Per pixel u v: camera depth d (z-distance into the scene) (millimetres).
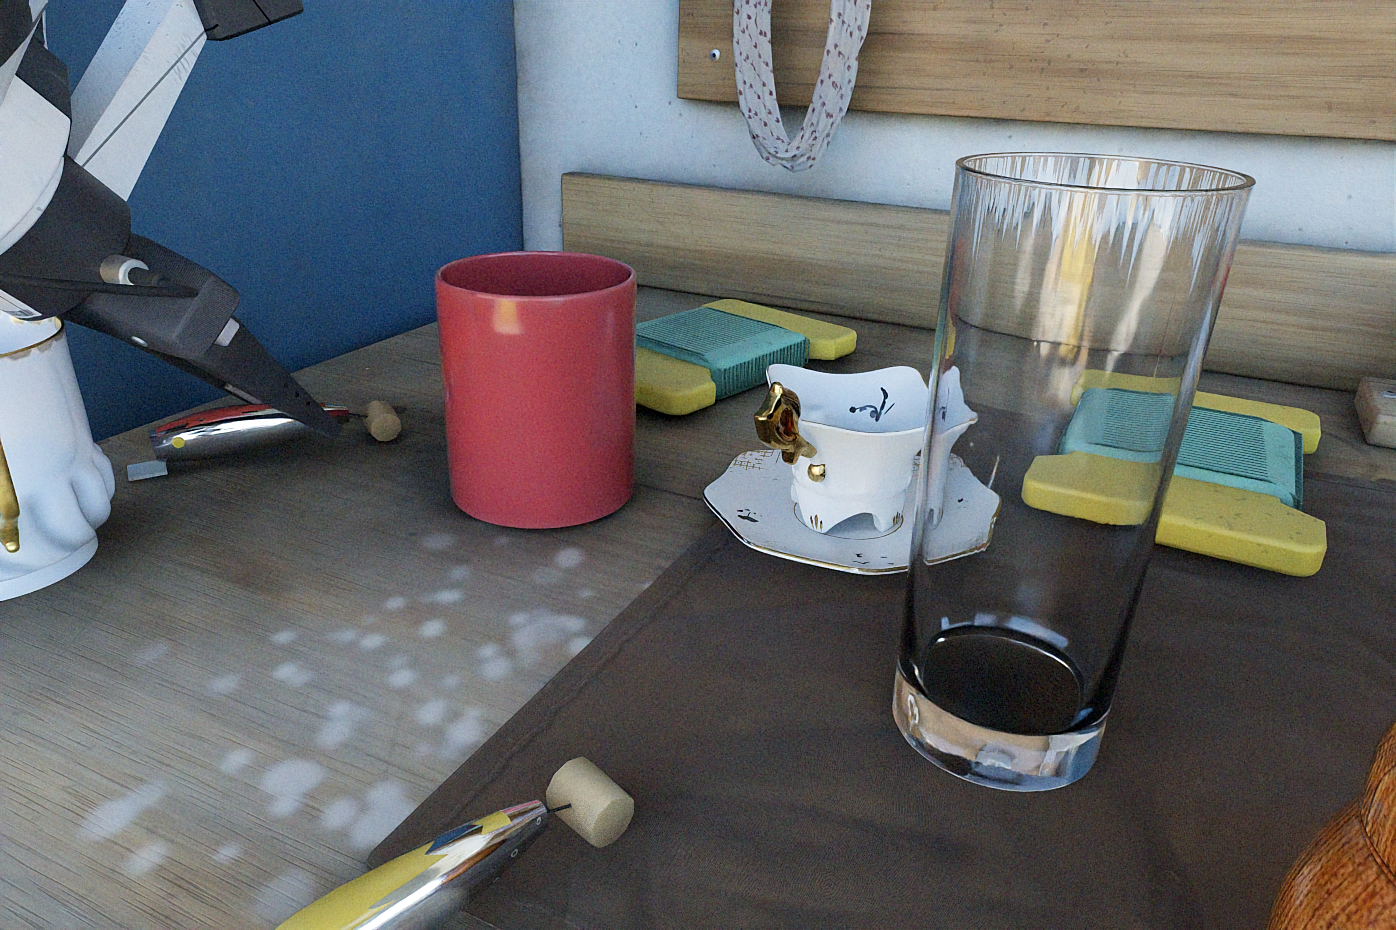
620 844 251
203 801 265
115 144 358
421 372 580
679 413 511
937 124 658
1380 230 573
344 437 489
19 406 331
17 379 329
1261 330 599
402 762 280
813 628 343
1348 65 539
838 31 614
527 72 782
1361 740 298
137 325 350
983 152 652
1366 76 537
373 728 292
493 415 386
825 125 636
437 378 572
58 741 285
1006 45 608
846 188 700
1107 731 298
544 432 387
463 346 381
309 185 624
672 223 749
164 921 230
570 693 306
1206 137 594
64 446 349
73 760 278
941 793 271
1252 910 240
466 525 409
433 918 214
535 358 374
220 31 370
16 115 305
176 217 548
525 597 360
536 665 322
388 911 206
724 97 698
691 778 274
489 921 229
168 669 316
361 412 520
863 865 248
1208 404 503
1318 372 594
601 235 780
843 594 364
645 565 383
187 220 554
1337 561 398
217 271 578
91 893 237
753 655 327
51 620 339
